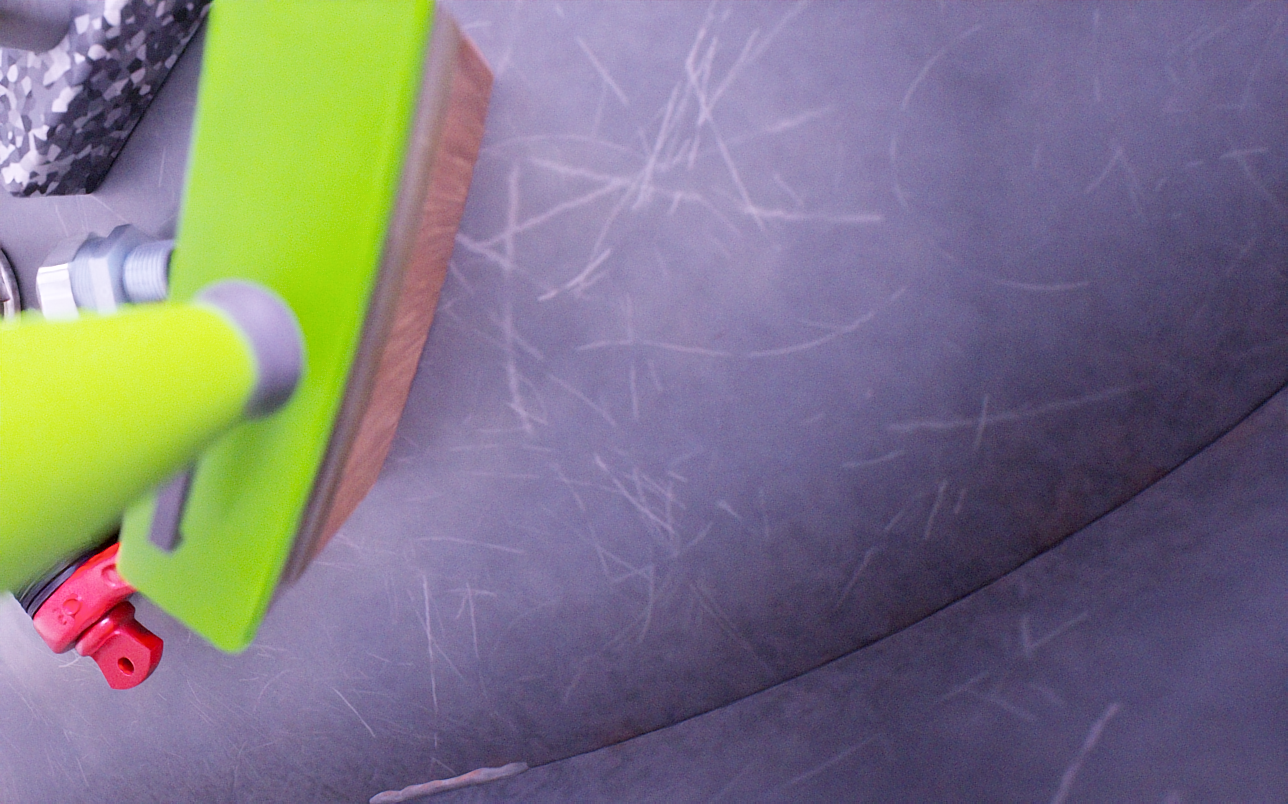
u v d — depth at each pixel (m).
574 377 0.123
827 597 0.084
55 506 0.051
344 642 0.176
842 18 0.072
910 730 0.056
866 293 0.077
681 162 0.100
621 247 0.112
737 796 0.077
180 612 0.113
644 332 0.110
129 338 0.063
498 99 0.125
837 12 0.073
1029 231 0.054
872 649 0.075
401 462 0.157
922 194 0.067
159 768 0.251
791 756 0.074
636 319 0.111
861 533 0.079
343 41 0.075
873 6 0.068
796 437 0.089
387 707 0.167
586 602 0.124
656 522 0.111
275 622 0.195
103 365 0.058
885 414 0.076
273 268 0.088
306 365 0.087
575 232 0.118
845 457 0.082
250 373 0.078
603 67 0.108
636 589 0.115
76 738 0.295
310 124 0.080
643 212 0.107
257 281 0.091
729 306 0.097
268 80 0.084
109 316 0.068
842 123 0.076
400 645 0.162
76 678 0.284
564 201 0.119
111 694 0.266
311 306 0.085
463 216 0.136
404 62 0.070
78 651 0.219
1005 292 0.058
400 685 0.163
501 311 0.133
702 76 0.094
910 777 0.050
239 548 0.101
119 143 0.205
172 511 0.094
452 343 0.143
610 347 0.116
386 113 0.073
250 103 0.086
